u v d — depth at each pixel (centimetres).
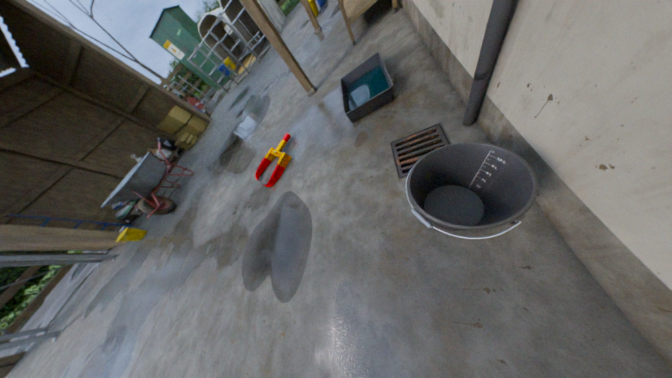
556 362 41.5
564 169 41.6
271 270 101.6
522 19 42.3
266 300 93.6
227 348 93.6
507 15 43.4
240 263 120.7
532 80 43.4
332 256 83.5
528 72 43.9
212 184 230.4
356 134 115.4
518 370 43.4
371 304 65.4
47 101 377.0
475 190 61.7
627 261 35.7
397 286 63.3
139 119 474.4
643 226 31.6
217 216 176.5
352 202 91.6
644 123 27.8
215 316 109.9
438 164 57.8
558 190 44.9
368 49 160.2
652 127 27.2
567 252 47.0
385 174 88.1
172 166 465.1
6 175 325.5
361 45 172.0
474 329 49.3
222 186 207.7
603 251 39.3
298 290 85.5
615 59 29.0
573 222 43.7
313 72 213.6
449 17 76.2
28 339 247.4
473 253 56.2
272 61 381.8
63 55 348.8
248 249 123.1
